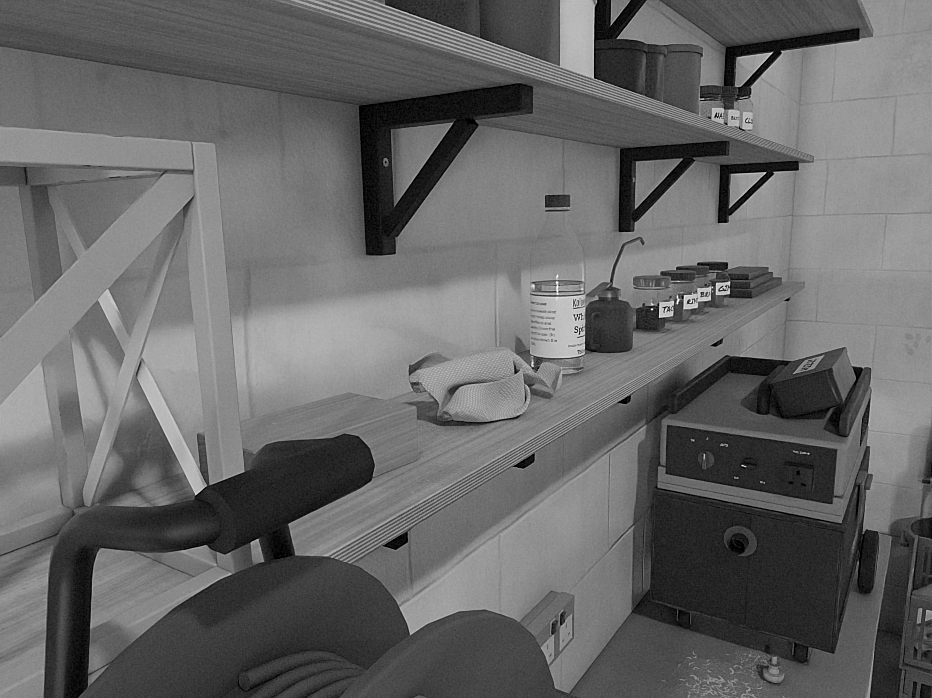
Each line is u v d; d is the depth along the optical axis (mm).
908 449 2929
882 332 2908
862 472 1568
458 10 643
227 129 627
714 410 1549
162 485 588
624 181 1379
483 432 709
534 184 1102
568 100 762
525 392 767
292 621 338
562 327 926
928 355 2833
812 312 3041
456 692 283
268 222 675
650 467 1706
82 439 508
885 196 2820
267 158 667
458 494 587
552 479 1252
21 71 485
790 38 1836
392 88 664
